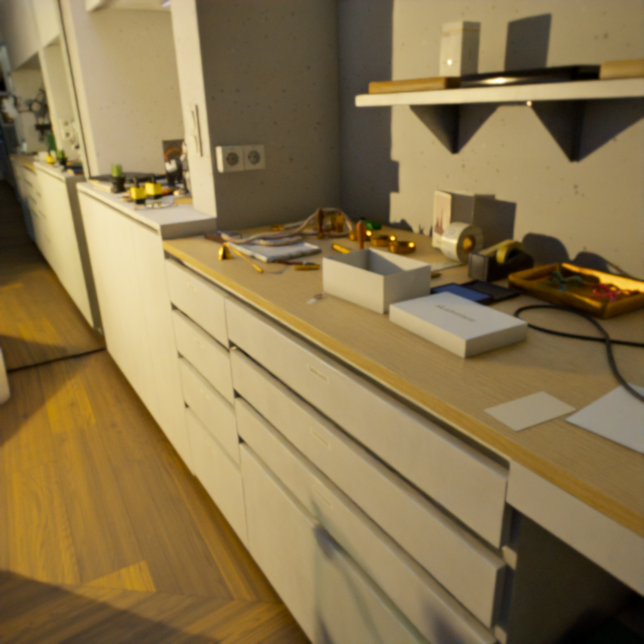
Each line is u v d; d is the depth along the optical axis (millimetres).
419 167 1577
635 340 864
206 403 1625
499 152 1332
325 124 1827
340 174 1916
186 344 1667
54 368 3004
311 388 1017
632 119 1056
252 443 1360
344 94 1797
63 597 1571
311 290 1152
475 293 1058
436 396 718
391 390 882
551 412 671
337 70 1792
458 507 727
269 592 1565
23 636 1456
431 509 797
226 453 1603
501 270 1173
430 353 842
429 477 767
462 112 1401
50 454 2239
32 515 1898
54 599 1565
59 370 2978
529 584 726
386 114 1646
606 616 910
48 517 1886
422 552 824
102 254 2530
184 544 1749
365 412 874
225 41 1578
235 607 1521
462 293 1060
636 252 1105
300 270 1298
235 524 1648
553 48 1158
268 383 1187
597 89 868
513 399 704
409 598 885
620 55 1048
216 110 1622
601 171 1129
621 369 773
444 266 1284
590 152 1140
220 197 1708
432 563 808
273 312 1085
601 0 1056
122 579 1625
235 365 1339
